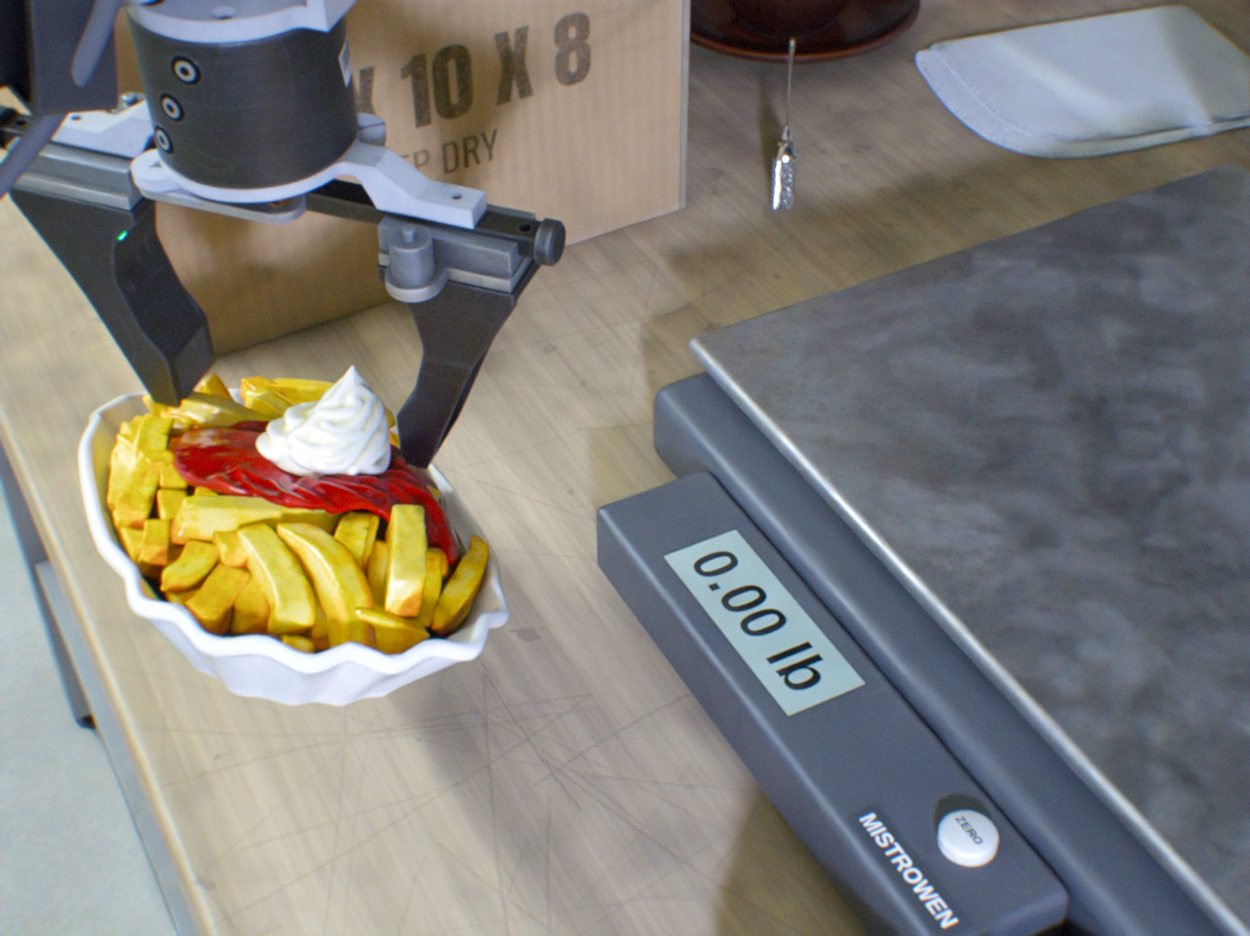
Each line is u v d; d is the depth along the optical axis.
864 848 0.541
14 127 0.529
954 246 0.860
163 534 0.502
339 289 0.809
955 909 0.524
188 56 0.454
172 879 1.375
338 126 0.486
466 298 0.499
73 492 0.727
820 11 0.984
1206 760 0.543
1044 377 0.688
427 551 0.523
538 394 0.775
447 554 0.531
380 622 0.489
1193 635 0.583
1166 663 0.574
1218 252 0.752
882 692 0.589
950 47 1.003
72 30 0.409
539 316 0.819
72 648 1.561
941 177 0.908
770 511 0.651
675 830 0.595
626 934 0.564
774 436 0.666
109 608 0.677
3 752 1.781
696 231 0.872
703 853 0.588
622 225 0.873
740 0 0.986
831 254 0.856
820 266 0.848
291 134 0.474
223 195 0.483
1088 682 0.568
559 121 0.817
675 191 0.878
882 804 0.553
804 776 0.563
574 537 0.705
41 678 1.856
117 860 1.680
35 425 0.760
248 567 0.496
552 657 0.655
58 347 0.802
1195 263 0.746
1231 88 0.964
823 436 0.662
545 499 0.722
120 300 0.549
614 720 0.632
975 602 0.595
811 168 0.916
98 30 0.405
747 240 0.866
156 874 1.381
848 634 0.610
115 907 1.640
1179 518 0.626
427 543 0.529
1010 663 0.574
